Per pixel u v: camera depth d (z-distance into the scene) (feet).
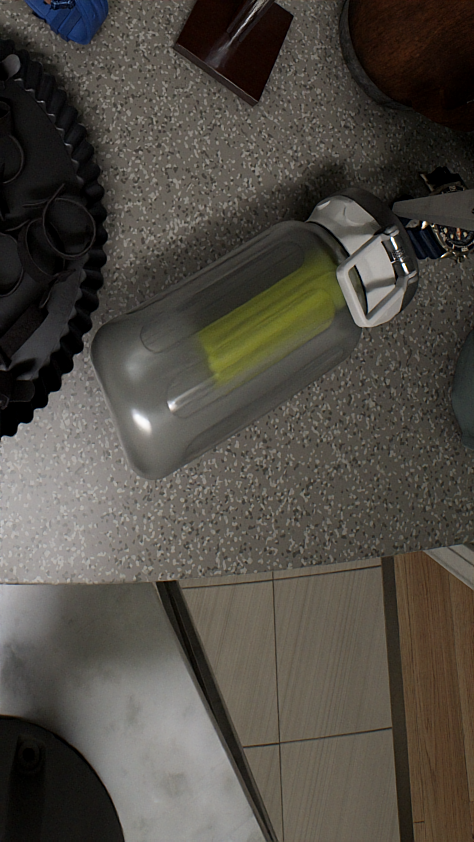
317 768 3.000
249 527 1.003
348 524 0.999
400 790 2.931
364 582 3.337
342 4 1.340
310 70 1.288
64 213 1.189
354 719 3.080
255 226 1.182
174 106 1.262
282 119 1.252
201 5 1.291
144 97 1.268
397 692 3.110
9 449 1.053
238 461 1.042
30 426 1.067
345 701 3.116
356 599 3.306
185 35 1.269
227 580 3.371
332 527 0.998
